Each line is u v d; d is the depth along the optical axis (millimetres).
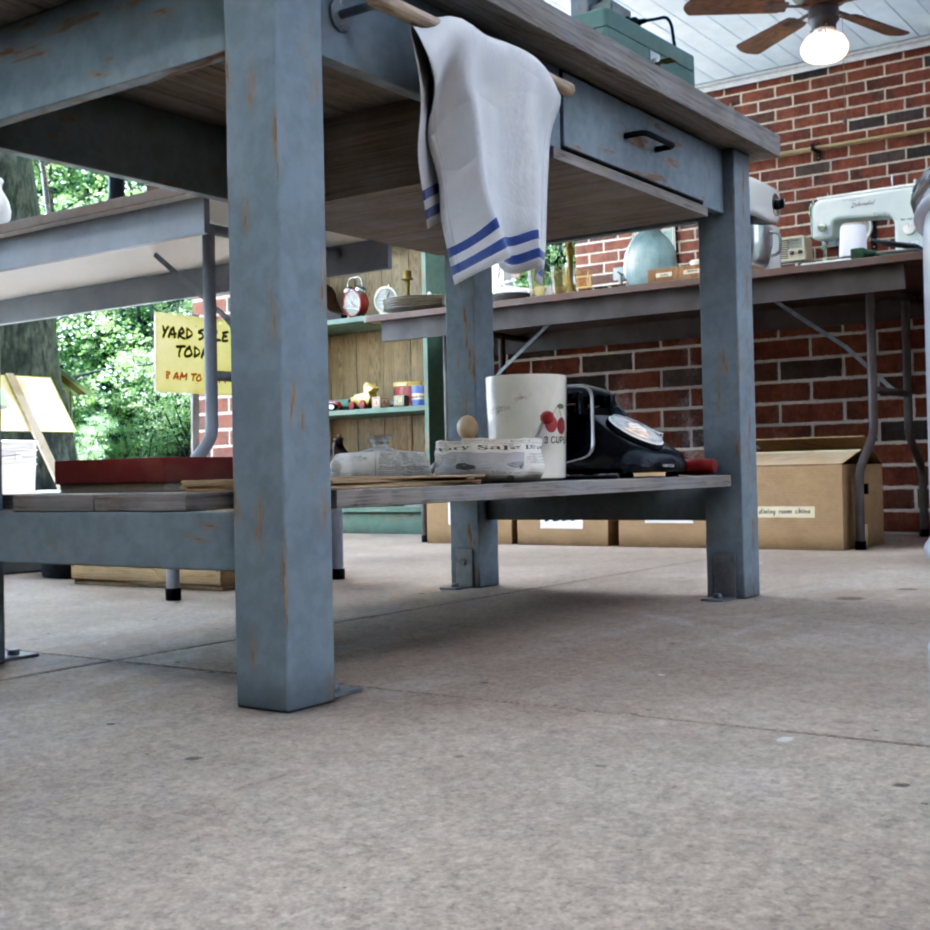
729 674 1353
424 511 4053
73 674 1458
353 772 948
